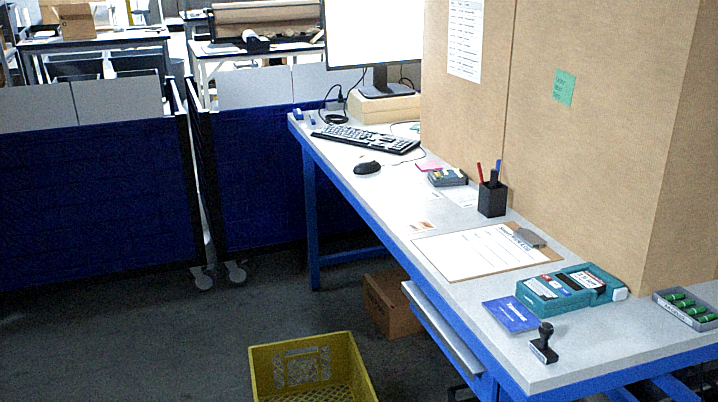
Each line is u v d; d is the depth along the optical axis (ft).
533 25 5.028
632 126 4.152
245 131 9.291
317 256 9.854
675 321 4.103
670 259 4.313
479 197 5.675
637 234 4.263
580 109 4.631
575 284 4.300
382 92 8.476
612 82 4.268
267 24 17.184
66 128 8.376
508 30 5.382
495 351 3.914
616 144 4.323
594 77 4.433
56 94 8.229
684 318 4.072
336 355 7.852
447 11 6.395
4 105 8.073
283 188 9.877
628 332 4.001
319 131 7.999
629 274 4.400
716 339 4.027
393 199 6.037
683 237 4.267
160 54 19.509
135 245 9.412
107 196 8.973
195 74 17.214
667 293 4.367
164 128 8.865
